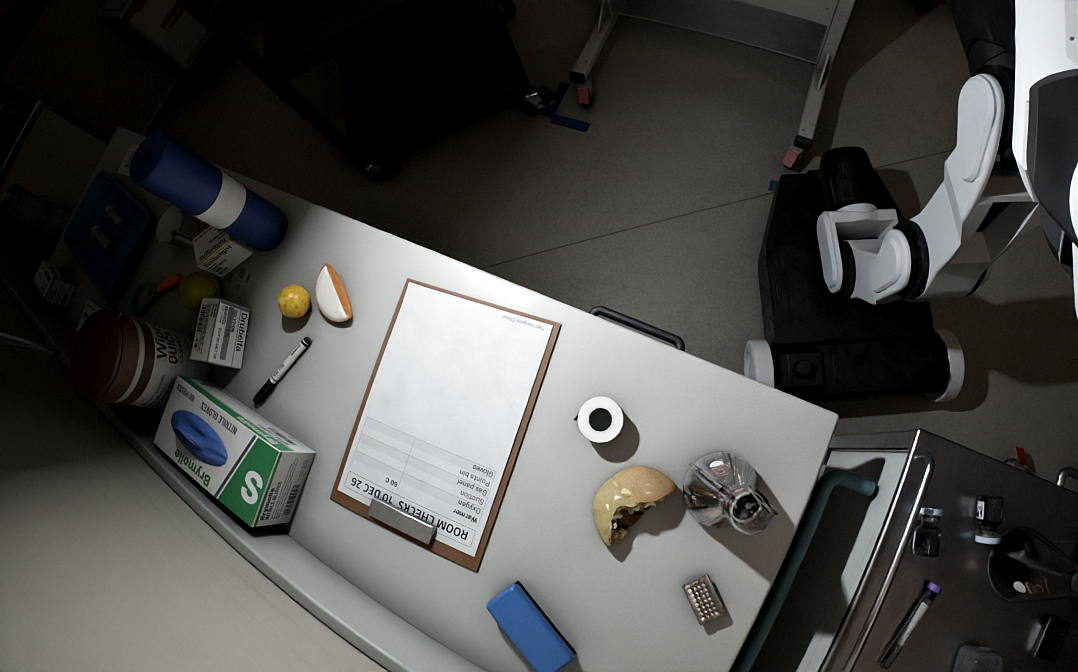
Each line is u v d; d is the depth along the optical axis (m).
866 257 1.013
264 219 0.730
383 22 1.219
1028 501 0.429
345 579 0.606
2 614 0.264
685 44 1.744
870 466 0.599
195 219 0.852
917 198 1.406
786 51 1.421
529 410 0.614
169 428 0.648
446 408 0.637
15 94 1.346
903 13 1.578
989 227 0.671
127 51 2.162
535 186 1.722
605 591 0.540
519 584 0.556
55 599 0.314
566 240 1.644
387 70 1.782
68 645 0.282
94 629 0.314
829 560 0.592
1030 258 1.263
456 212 1.766
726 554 0.521
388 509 0.610
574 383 0.614
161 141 0.548
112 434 0.645
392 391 0.660
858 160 1.133
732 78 1.664
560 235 1.653
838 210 1.161
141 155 0.553
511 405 0.619
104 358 0.578
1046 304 1.216
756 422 0.552
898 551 0.428
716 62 1.695
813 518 0.550
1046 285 1.229
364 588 0.602
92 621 0.320
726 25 1.445
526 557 0.570
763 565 0.507
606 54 1.807
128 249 0.883
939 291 0.760
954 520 0.449
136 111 2.347
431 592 0.582
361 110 1.756
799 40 1.352
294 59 1.233
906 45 1.543
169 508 0.563
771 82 1.627
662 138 1.663
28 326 0.789
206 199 0.622
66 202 1.464
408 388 0.656
